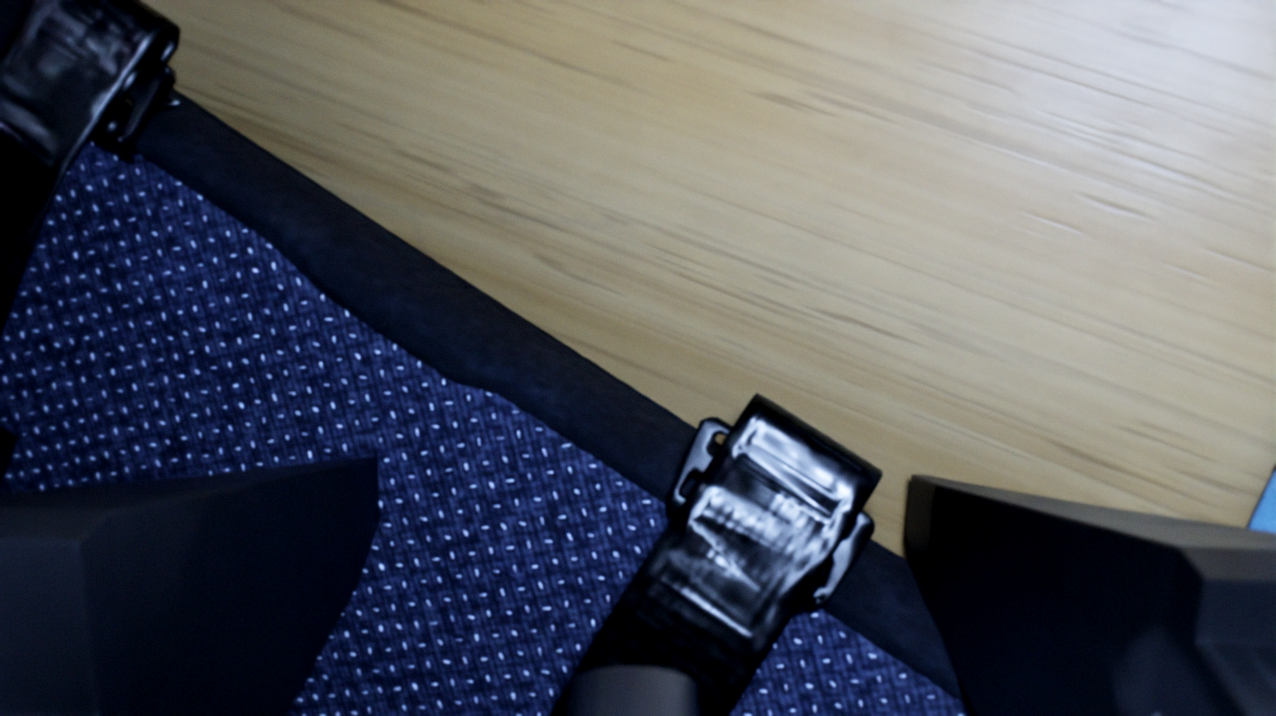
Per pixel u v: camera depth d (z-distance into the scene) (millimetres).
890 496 198
